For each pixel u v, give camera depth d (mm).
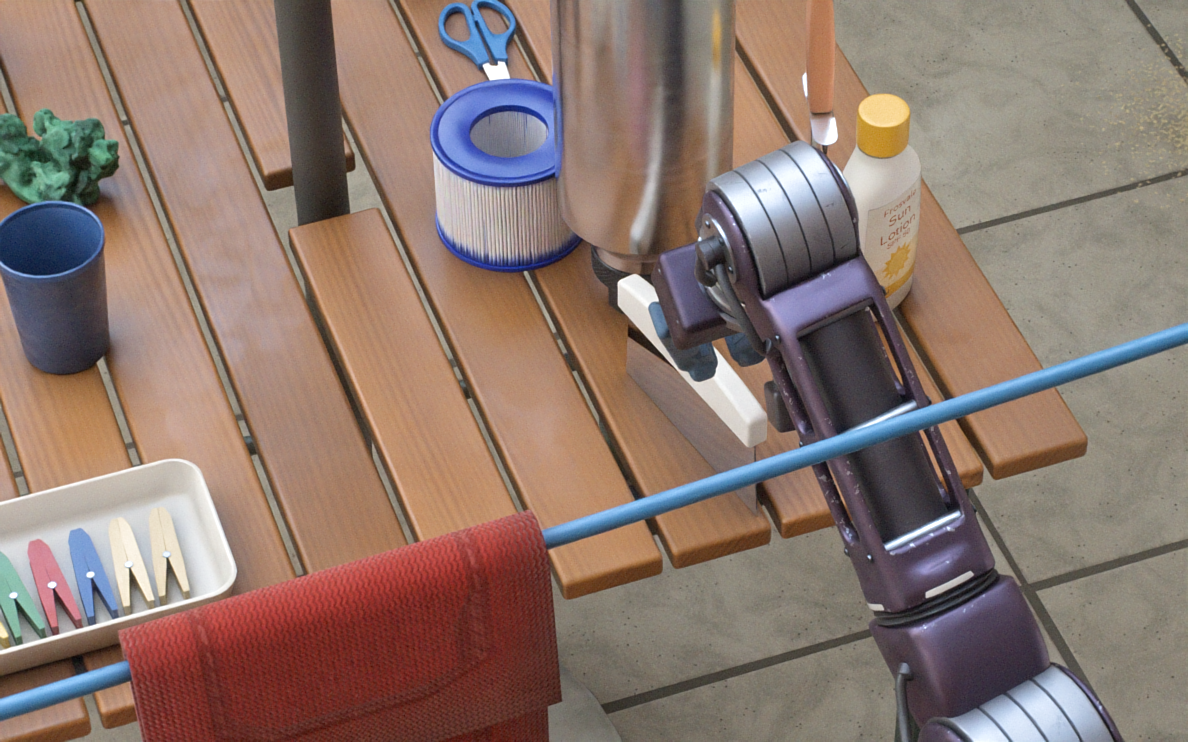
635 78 1990
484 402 2125
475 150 2177
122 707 1951
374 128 2315
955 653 1674
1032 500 3057
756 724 2874
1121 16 3552
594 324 2174
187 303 2192
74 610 1985
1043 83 3475
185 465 2049
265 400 2127
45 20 2401
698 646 2937
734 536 2042
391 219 2263
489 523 655
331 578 645
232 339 2167
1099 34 3531
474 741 696
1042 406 2118
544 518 2053
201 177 2280
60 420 2116
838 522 1716
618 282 2079
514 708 678
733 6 2004
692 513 2055
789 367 1671
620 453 2102
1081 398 3150
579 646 2939
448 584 649
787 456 668
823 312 1665
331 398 2128
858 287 1670
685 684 2908
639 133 2020
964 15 3556
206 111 2329
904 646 1688
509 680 672
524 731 700
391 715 666
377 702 662
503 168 2164
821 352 1674
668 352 1865
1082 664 2920
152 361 2153
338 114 2214
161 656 636
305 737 661
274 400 2127
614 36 1970
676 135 2026
